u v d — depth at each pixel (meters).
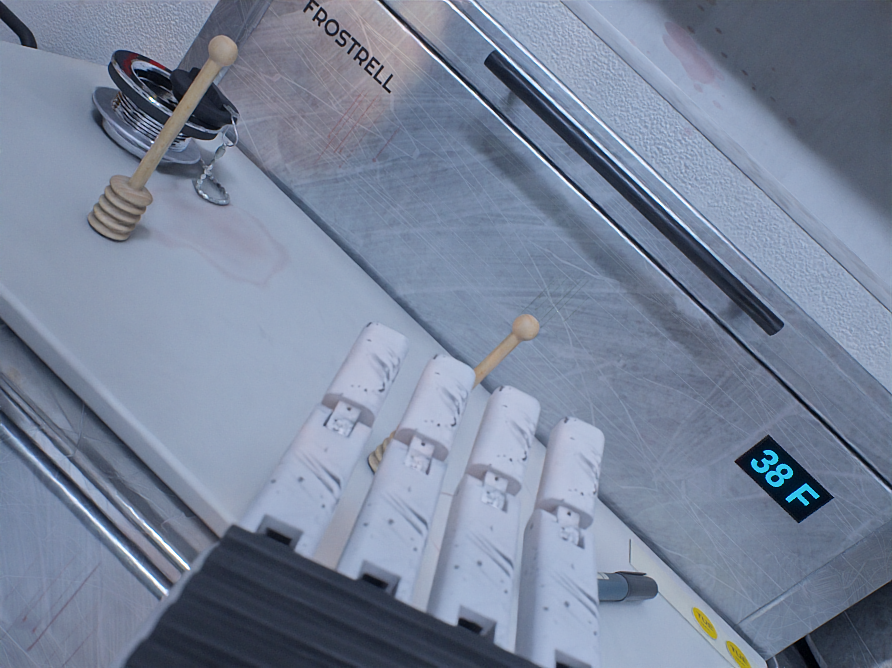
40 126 0.345
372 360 0.166
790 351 0.457
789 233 0.697
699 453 0.493
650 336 0.483
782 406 0.470
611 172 0.420
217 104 0.395
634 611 0.412
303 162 0.522
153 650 0.070
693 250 0.418
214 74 0.287
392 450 0.150
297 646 0.082
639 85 0.702
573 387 0.506
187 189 0.410
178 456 0.244
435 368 0.172
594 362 0.498
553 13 0.708
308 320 0.394
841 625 0.549
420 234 0.511
